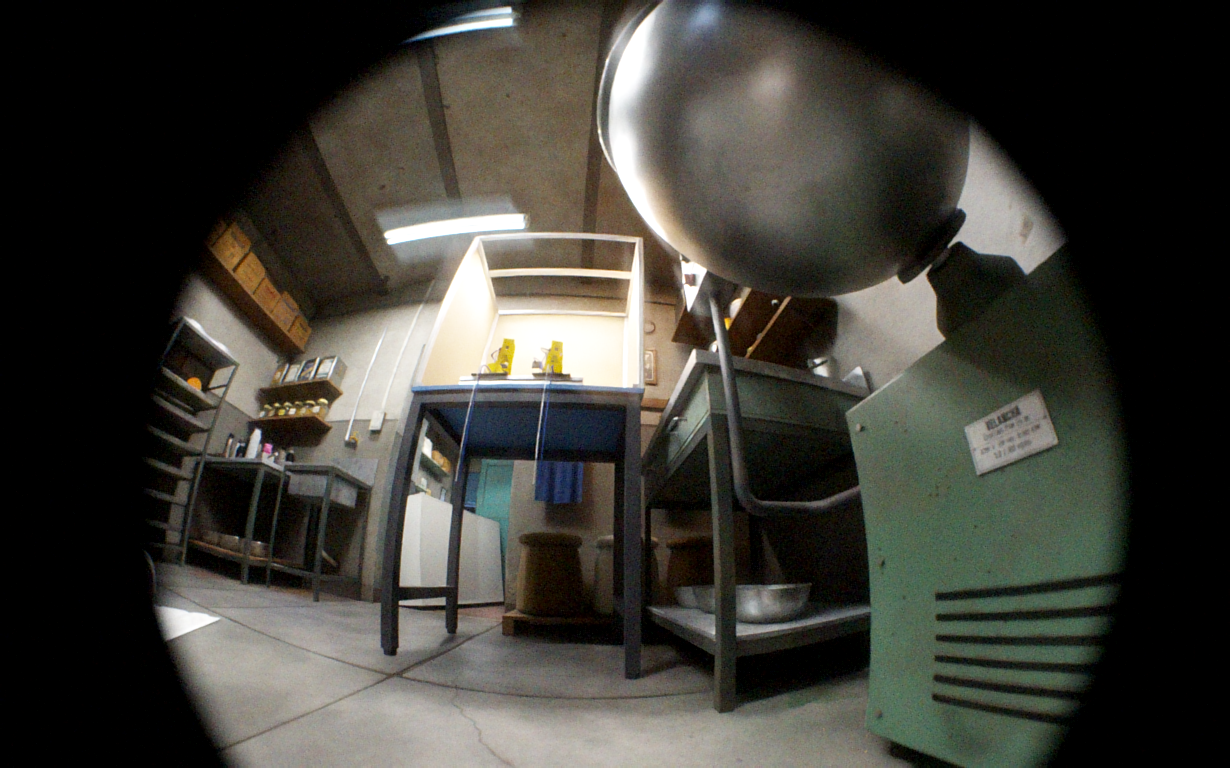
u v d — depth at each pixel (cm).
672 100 19.1
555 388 105.2
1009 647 16.2
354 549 174.6
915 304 65.6
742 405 77.9
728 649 61.8
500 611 234.5
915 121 11.7
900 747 27.4
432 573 195.6
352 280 210.6
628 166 31.4
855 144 15.8
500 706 57.7
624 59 19.1
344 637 79.2
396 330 223.4
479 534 267.4
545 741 44.9
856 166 17.7
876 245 25.7
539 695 67.9
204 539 102.0
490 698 61.3
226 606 57.5
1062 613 11.5
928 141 12.8
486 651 105.0
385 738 32.9
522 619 143.6
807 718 48.6
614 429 136.5
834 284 35.5
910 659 28.8
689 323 229.1
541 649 119.1
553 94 103.7
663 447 124.3
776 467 112.7
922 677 26.1
